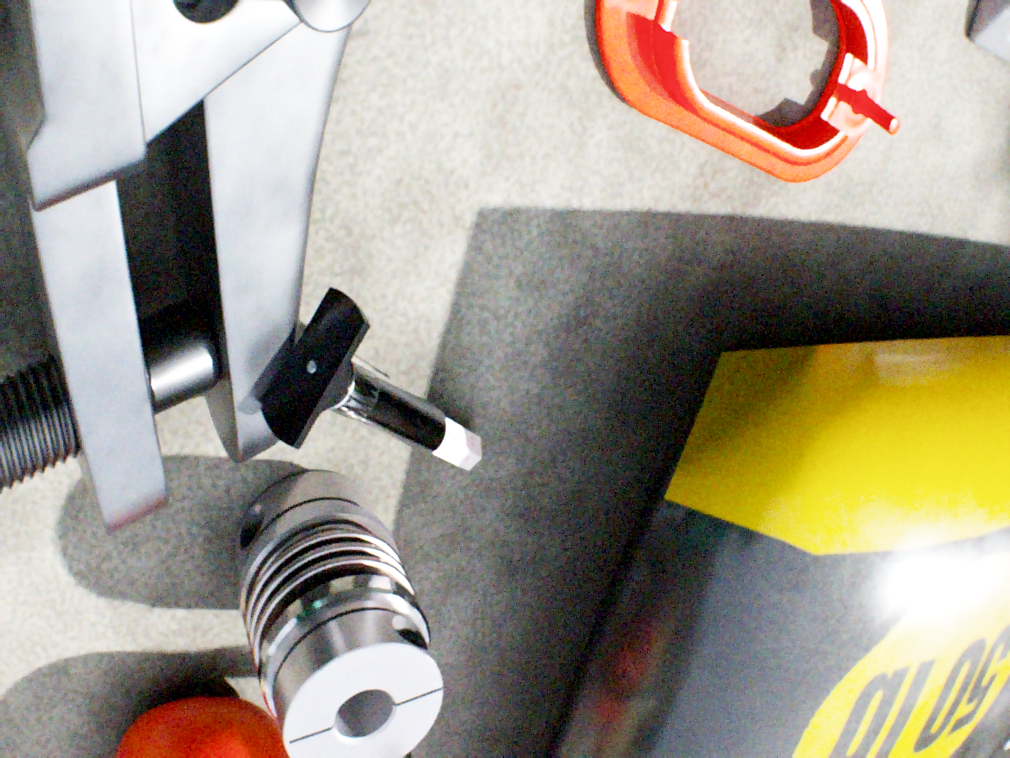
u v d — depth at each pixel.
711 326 0.267
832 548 0.217
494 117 0.208
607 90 0.216
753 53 0.228
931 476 0.230
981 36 0.254
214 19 0.130
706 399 0.210
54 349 0.157
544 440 0.260
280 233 0.168
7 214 0.171
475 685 0.298
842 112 0.245
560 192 0.224
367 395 0.192
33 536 0.206
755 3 0.221
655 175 0.234
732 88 0.231
